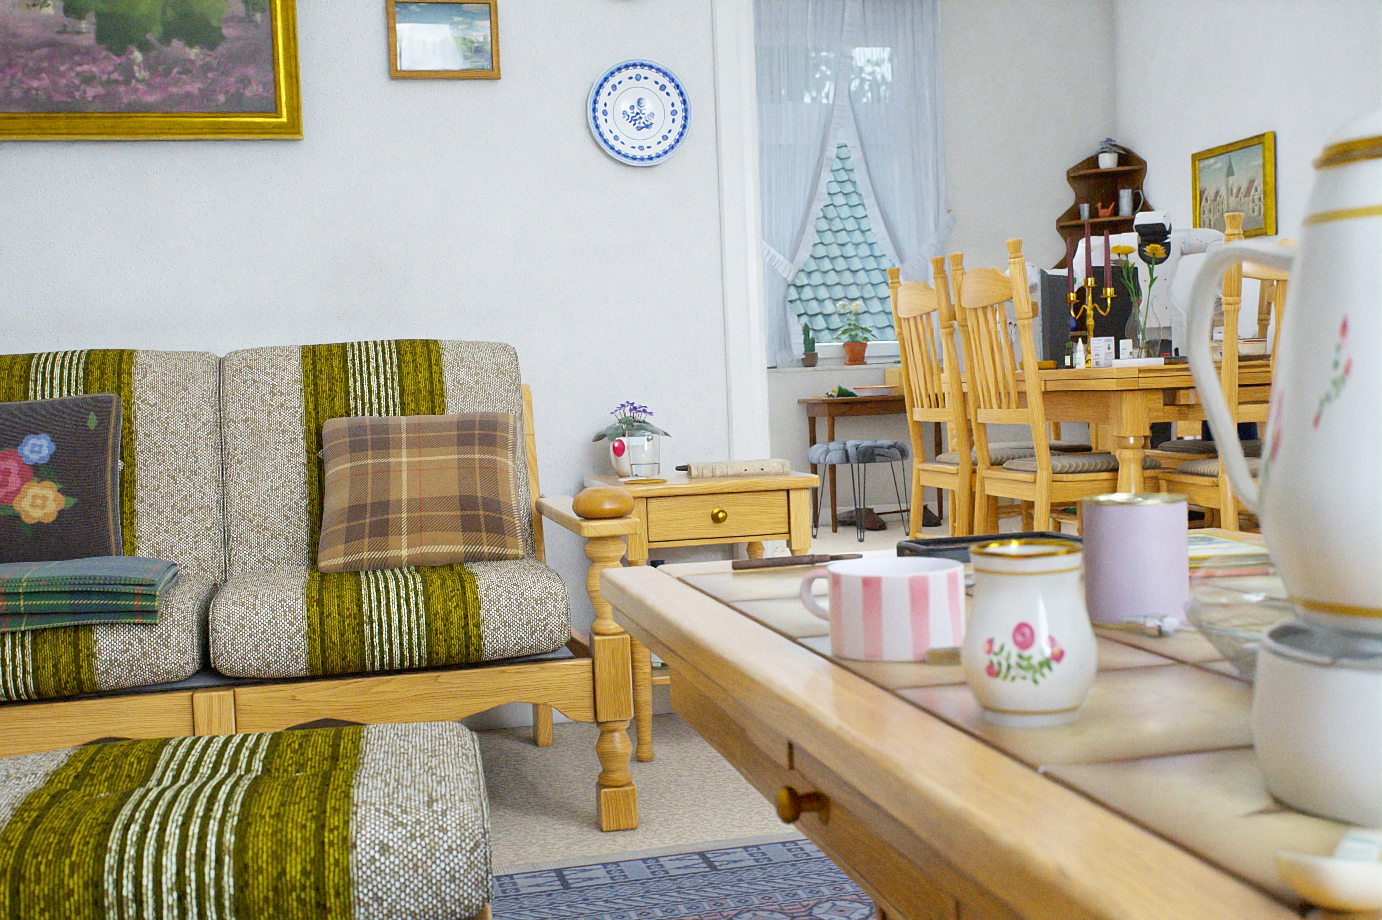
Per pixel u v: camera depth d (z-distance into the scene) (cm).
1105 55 808.9
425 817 124.8
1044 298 508.3
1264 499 64.4
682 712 144.2
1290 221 669.2
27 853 119.0
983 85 794.3
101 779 140.3
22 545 271.6
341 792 128.4
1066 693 79.2
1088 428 761.3
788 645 107.3
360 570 276.7
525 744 324.9
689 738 324.2
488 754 317.3
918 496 528.4
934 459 797.4
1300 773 62.2
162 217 322.2
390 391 305.3
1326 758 60.9
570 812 271.2
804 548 310.1
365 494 281.7
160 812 124.3
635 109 343.3
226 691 243.1
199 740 149.2
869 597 99.8
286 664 242.8
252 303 327.1
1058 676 78.7
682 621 120.6
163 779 137.3
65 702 239.4
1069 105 805.6
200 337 325.0
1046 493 434.3
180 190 322.8
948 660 97.2
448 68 332.6
